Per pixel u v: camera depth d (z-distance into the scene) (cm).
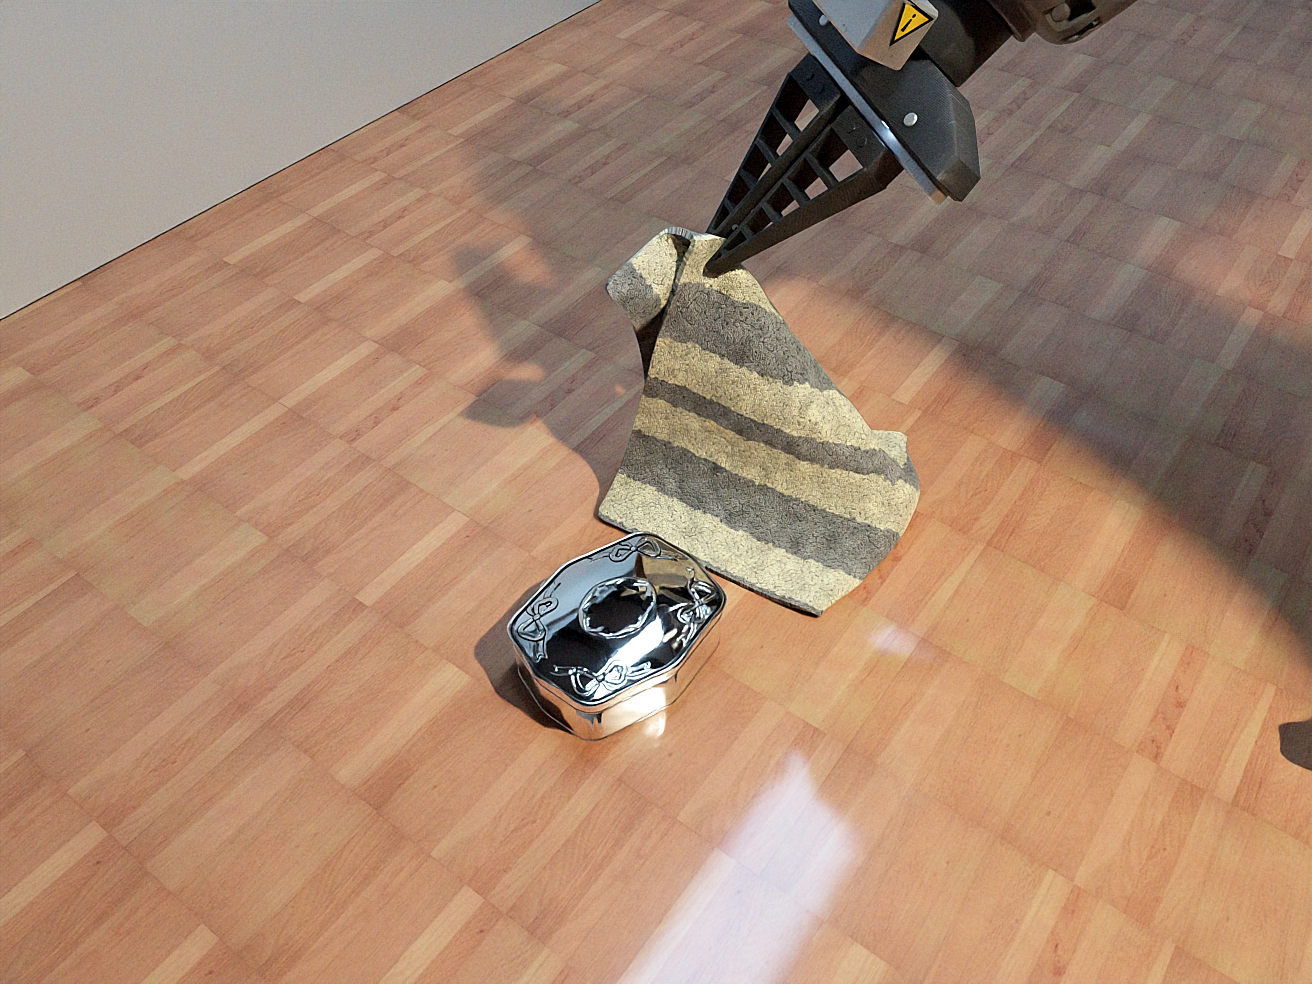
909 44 39.6
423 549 58.8
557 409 66.6
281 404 66.9
